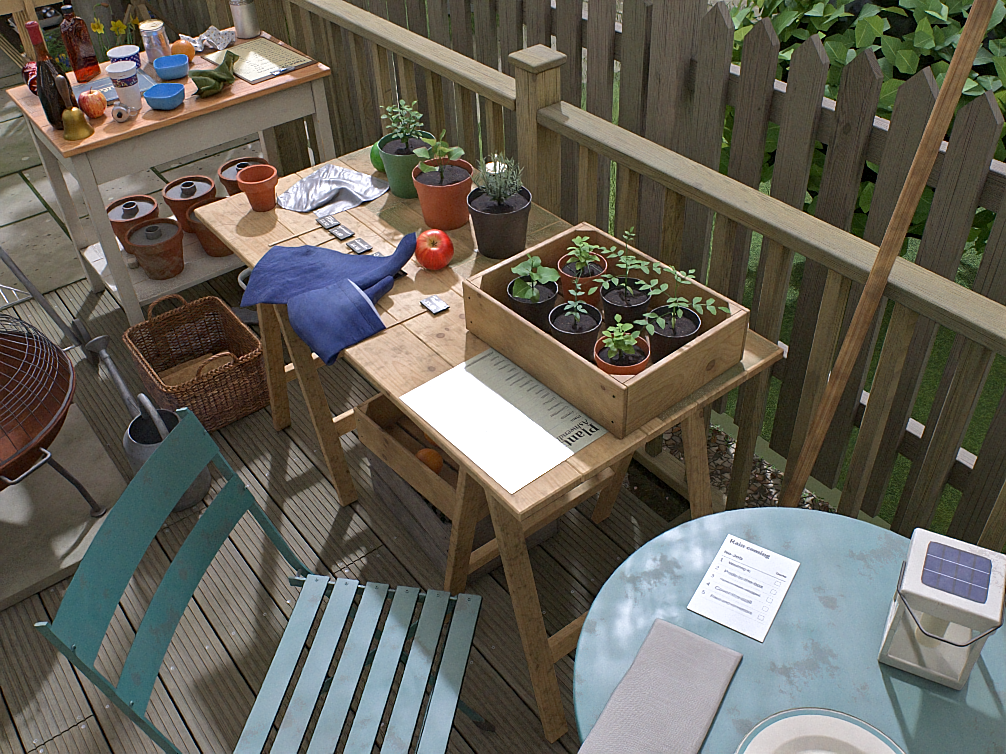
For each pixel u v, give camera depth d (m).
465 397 1.558
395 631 1.508
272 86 2.648
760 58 1.880
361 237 1.976
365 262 1.880
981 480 1.882
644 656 1.168
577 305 1.604
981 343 1.371
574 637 1.773
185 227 3.081
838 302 1.596
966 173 1.627
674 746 1.071
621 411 1.421
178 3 4.542
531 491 1.388
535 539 2.205
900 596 1.059
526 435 1.480
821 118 1.852
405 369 1.625
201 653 2.031
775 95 1.919
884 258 1.426
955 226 1.688
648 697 1.122
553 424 1.497
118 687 1.199
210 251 2.954
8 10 3.994
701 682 1.134
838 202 1.878
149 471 1.338
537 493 1.384
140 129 2.473
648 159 1.810
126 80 2.493
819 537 1.309
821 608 1.217
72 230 2.999
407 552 2.228
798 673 1.145
